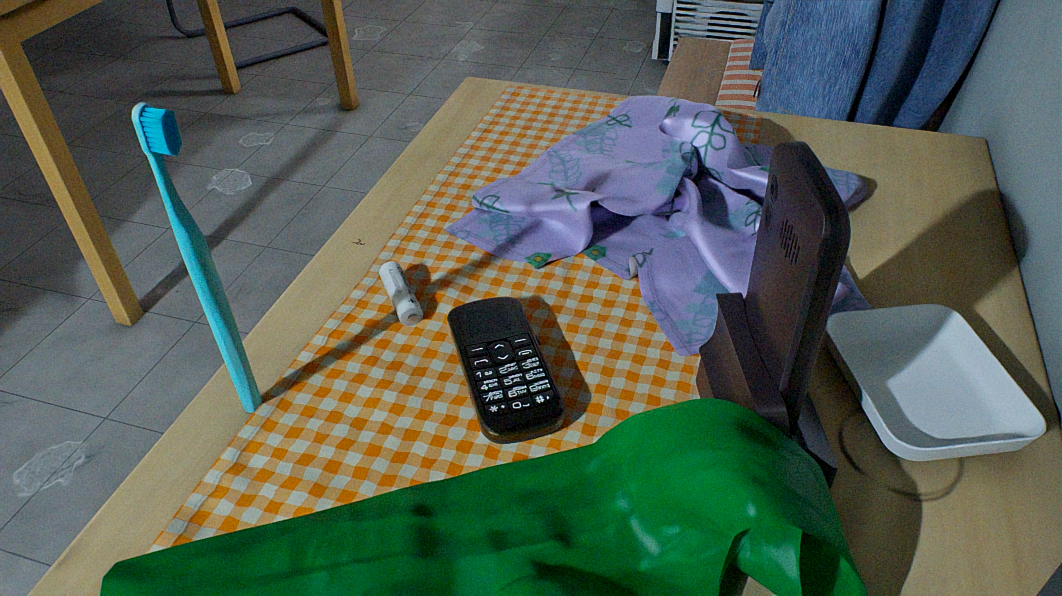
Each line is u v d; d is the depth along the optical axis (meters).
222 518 0.369
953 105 0.762
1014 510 0.366
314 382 0.436
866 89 0.713
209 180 2.310
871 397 0.419
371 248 0.532
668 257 0.484
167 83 2.822
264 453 0.399
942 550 0.351
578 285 0.496
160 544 0.360
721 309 0.380
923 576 0.341
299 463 0.393
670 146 0.560
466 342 0.437
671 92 1.671
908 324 0.454
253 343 0.463
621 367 0.439
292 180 2.300
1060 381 0.416
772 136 0.637
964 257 0.511
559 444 0.399
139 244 2.072
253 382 0.412
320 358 0.450
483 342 0.436
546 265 0.511
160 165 0.327
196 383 1.680
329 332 0.467
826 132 0.641
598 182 0.559
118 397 1.653
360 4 3.387
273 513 0.371
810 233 0.289
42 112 1.495
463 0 3.398
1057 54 0.509
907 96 0.755
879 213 0.551
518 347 0.433
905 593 0.335
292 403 0.424
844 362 0.419
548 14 3.253
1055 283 0.446
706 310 0.470
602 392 0.426
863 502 0.371
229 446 0.403
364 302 0.487
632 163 0.572
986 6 0.663
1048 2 0.545
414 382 0.434
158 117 0.308
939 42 0.720
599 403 0.420
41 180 2.329
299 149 2.438
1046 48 0.532
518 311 0.456
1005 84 0.609
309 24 3.224
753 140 0.631
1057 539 0.354
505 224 0.546
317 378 0.438
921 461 0.388
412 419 0.414
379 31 3.151
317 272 0.513
